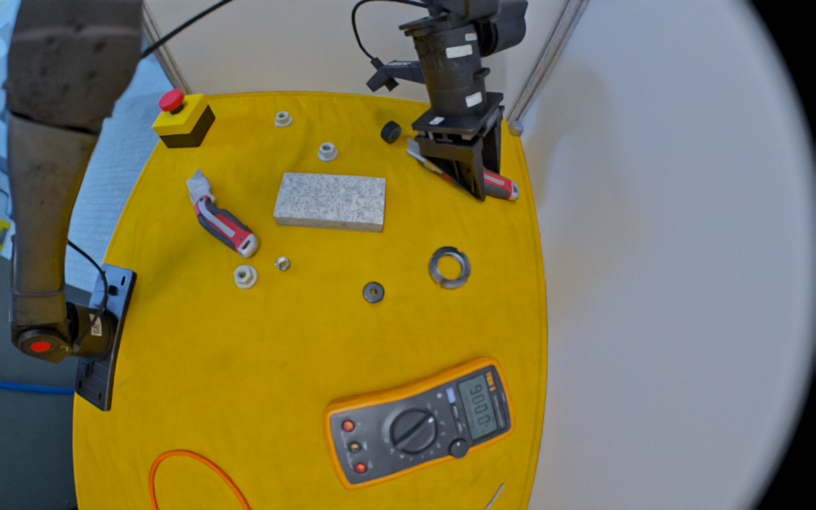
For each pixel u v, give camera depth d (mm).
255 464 215
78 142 82
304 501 202
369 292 261
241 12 254
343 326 266
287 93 390
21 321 110
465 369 218
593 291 199
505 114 370
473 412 206
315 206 285
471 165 256
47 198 85
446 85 218
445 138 253
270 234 301
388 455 192
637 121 138
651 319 126
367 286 263
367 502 203
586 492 128
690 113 81
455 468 215
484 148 304
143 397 230
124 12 52
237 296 275
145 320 262
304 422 233
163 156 348
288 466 216
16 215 73
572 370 206
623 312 157
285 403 239
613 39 138
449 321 268
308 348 258
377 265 289
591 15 154
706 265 82
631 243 156
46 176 77
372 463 190
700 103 69
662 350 110
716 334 67
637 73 123
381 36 288
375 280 283
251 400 238
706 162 77
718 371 59
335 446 195
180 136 326
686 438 65
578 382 193
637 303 143
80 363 226
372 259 291
